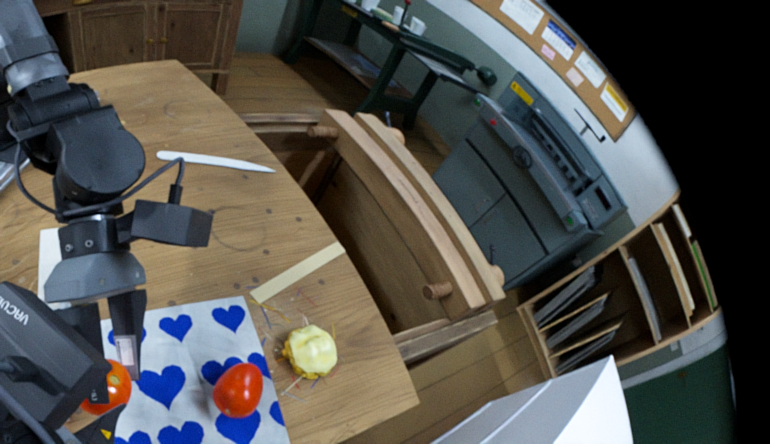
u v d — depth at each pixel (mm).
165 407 471
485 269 615
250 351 480
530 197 883
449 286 627
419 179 653
